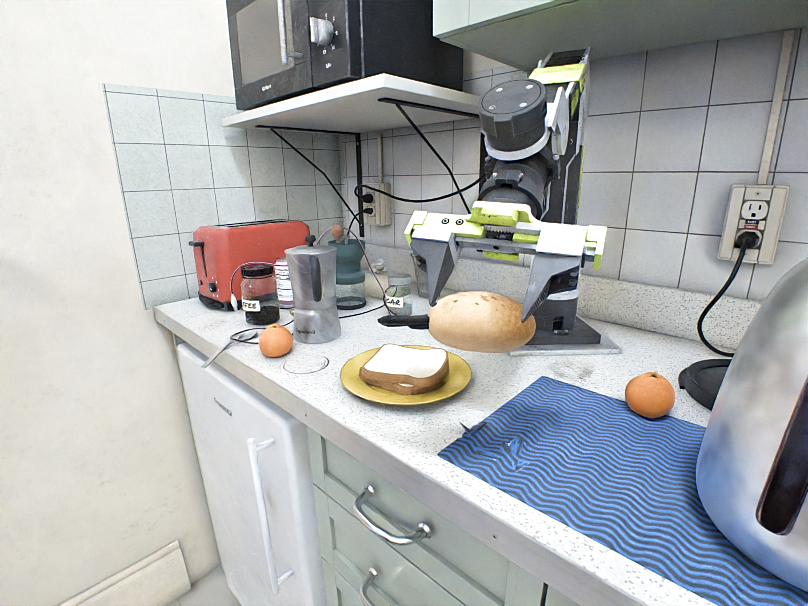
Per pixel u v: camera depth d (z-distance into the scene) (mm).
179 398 1121
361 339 780
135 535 1099
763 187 611
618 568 309
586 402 545
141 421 1059
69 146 841
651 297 780
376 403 555
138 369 1030
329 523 667
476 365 664
